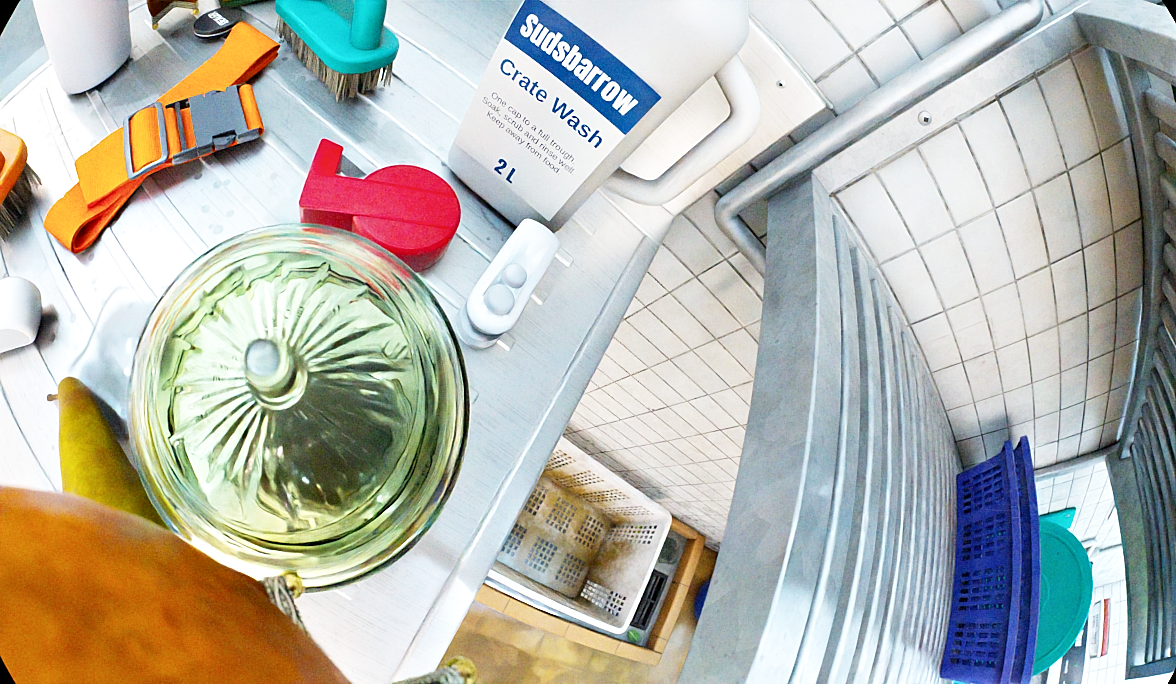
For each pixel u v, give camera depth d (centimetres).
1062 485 35.7
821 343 17.8
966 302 30.8
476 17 29.5
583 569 102.9
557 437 24.9
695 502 104.7
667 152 34.7
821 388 16.3
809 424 14.9
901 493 21.7
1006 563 24.8
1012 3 9.5
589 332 29.2
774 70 24.5
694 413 70.5
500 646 86.5
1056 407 29.6
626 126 18.7
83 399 7.5
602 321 30.0
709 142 20.9
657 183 24.8
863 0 17.5
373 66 21.7
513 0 27.2
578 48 16.1
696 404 68.1
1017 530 25.3
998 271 26.2
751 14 22.7
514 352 25.5
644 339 60.9
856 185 29.9
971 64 14.4
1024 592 20.2
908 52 18.6
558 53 16.7
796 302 21.0
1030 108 14.4
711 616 12.1
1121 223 12.2
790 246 25.3
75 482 5.3
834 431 16.0
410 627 16.3
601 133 19.6
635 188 25.6
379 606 15.9
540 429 24.4
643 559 93.8
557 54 16.7
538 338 26.9
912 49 18.3
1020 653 15.6
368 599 15.7
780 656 9.9
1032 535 22.9
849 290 24.0
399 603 16.5
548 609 93.4
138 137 10.8
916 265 31.9
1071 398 27.0
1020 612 19.1
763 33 22.6
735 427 68.4
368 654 14.4
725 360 56.5
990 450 41.9
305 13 18.2
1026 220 20.9
